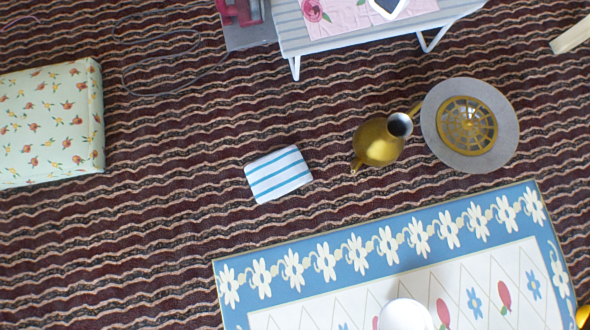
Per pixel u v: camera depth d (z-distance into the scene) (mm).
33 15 1062
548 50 1029
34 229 893
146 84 999
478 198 912
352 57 1021
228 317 838
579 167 935
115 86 998
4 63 1019
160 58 1021
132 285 858
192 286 858
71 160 858
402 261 872
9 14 1065
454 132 957
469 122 858
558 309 839
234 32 807
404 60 1019
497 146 863
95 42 1036
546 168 934
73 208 907
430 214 902
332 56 1022
